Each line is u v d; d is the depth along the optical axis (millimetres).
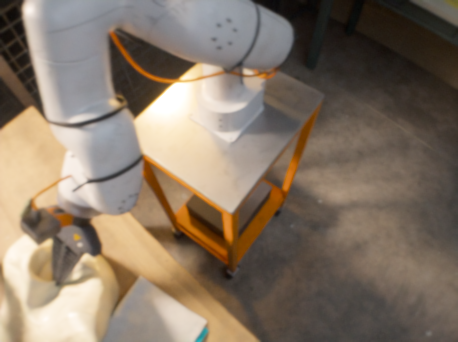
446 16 998
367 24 1941
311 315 1218
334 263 1314
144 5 270
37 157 706
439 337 1142
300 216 1419
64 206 418
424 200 1435
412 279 1264
